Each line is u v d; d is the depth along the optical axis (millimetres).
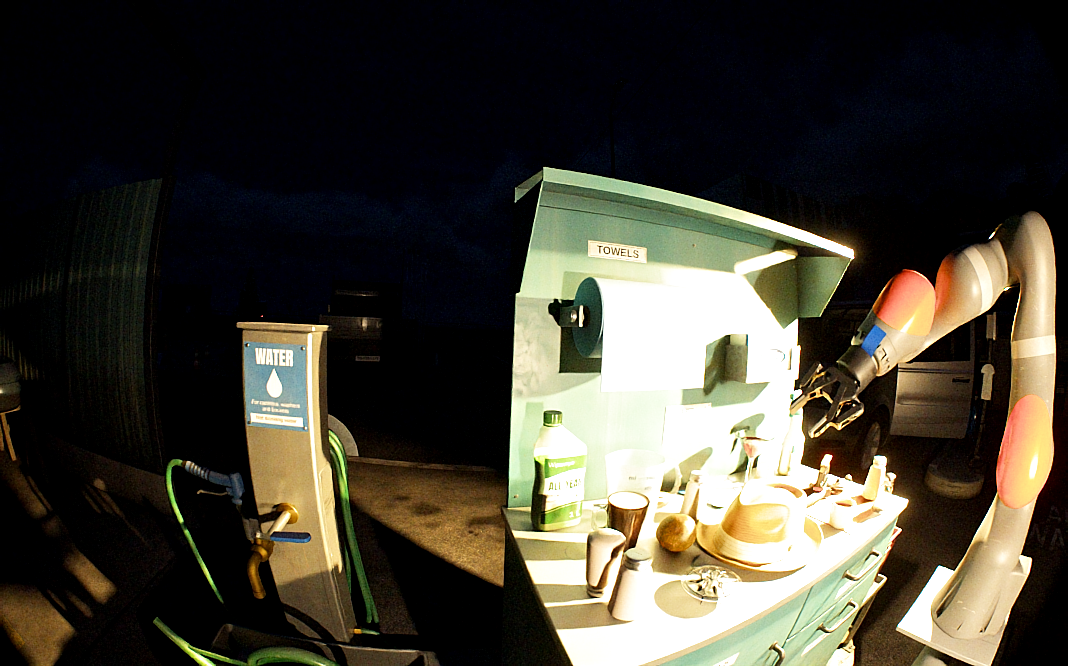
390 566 1665
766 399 936
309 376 634
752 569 443
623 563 418
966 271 299
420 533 2065
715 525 636
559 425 683
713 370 885
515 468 769
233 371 7027
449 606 1400
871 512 514
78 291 1279
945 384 1906
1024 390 178
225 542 1450
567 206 796
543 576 515
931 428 1983
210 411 3820
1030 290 171
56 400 1177
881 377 2287
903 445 2763
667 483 857
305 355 630
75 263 1266
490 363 13171
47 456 1065
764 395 934
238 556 1375
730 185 12166
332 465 771
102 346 1363
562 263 793
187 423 3165
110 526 1015
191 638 683
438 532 2104
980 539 198
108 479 1303
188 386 4882
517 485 770
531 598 537
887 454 2657
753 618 349
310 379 635
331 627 618
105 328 1364
